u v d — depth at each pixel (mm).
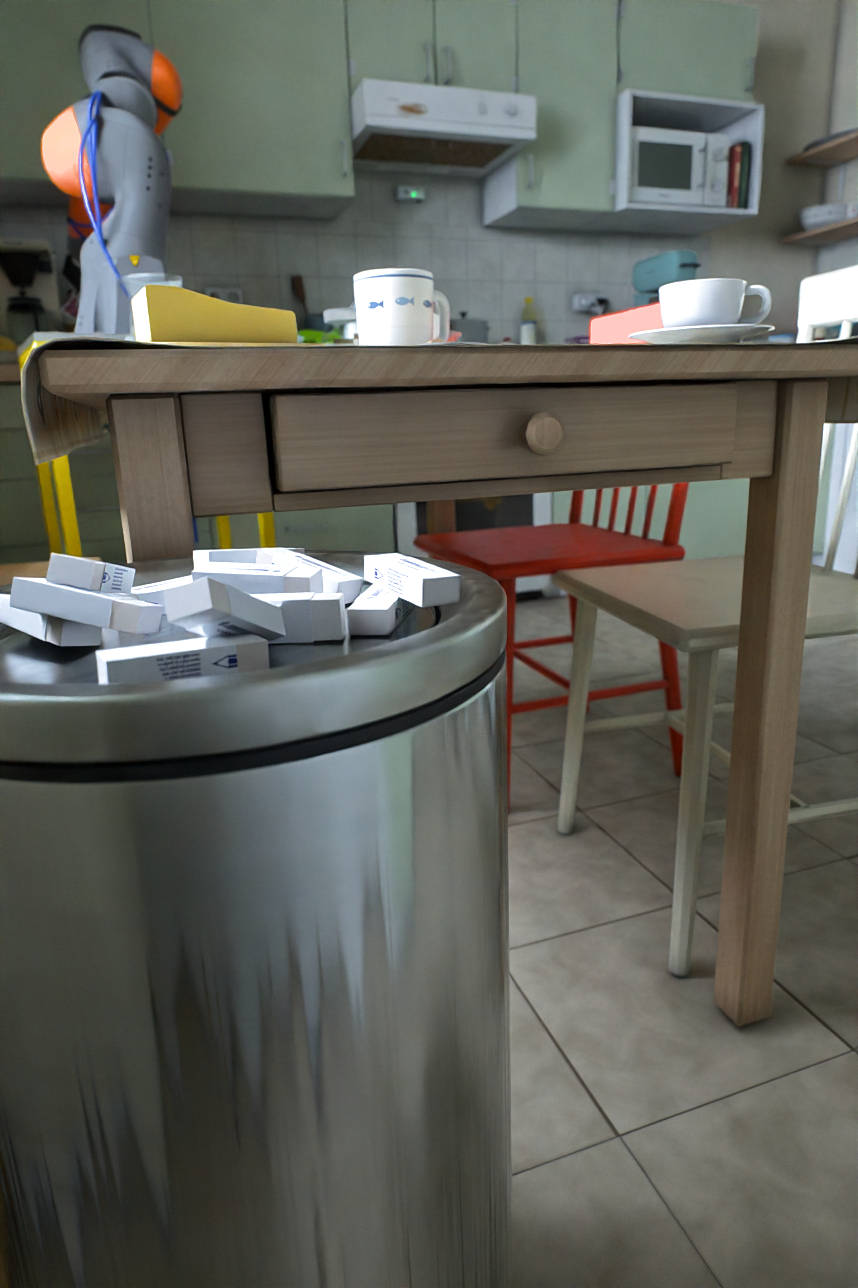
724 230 3531
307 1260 344
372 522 2685
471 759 352
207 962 297
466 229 3145
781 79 3452
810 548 782
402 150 2768
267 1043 312
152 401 553
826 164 3554
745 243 3581
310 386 557
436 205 3085
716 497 3130
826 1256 672
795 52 3445
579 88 2843
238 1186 326
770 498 768
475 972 380
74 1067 311
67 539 1584
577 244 3313
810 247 3699
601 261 3365
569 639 1807
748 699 831
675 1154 769
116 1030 303
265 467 601
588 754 1663
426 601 387
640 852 1291
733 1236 691
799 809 1006
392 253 3072
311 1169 334
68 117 1575
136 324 624
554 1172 754
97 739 271
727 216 3137
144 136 1593
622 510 3000
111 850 283
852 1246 680
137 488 563
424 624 408
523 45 2745
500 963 413
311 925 307
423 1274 383
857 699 1913
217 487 592
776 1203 718
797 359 683
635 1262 672
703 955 1045
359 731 300
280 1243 338
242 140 2526
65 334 1509
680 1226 702
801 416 741
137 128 1586
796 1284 652
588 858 1279
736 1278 658
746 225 3561
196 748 275
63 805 279
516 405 634
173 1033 303
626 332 1560
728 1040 905
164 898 288
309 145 2594
